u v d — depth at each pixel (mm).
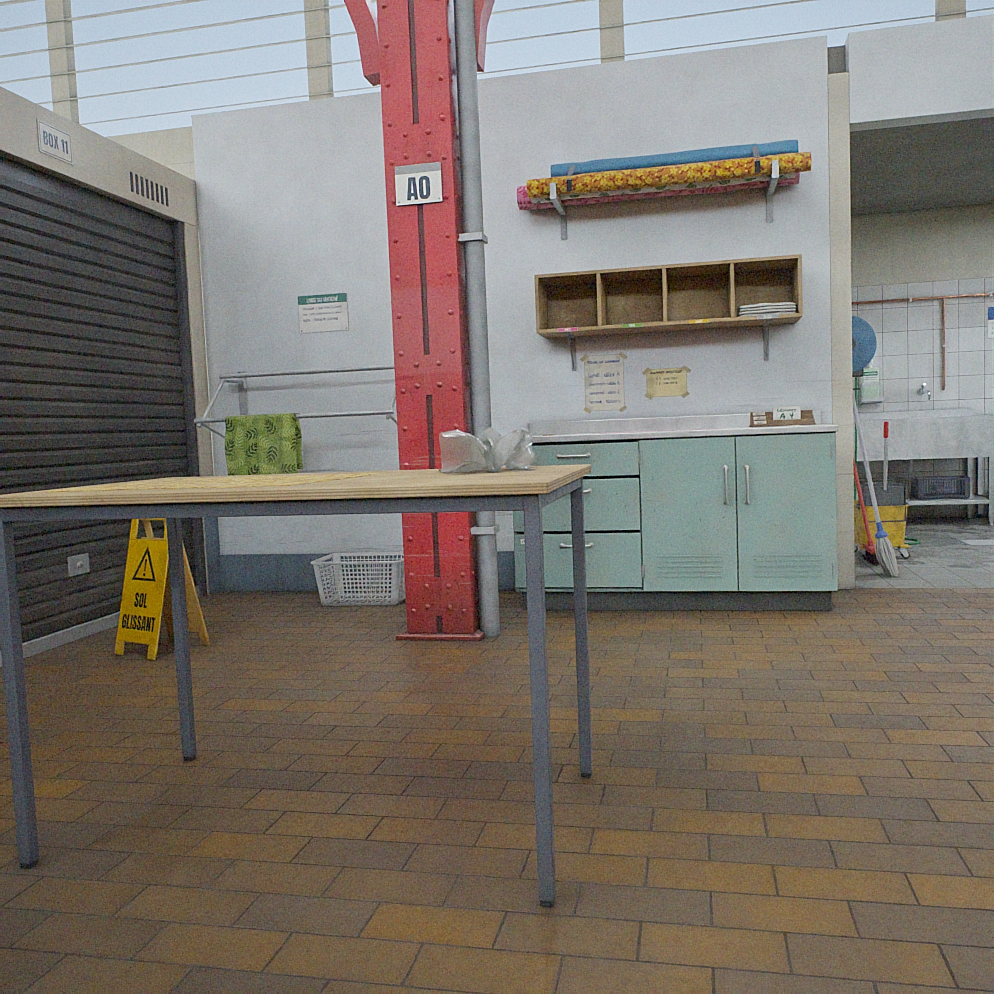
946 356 7577
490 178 4868
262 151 5127
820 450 4047
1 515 1858
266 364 5228
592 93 4719
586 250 4792
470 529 3884
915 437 7088
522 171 4829
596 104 4720
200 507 1763
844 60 4545
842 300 4546
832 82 4473
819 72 4482
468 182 3775
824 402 4603
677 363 4741
